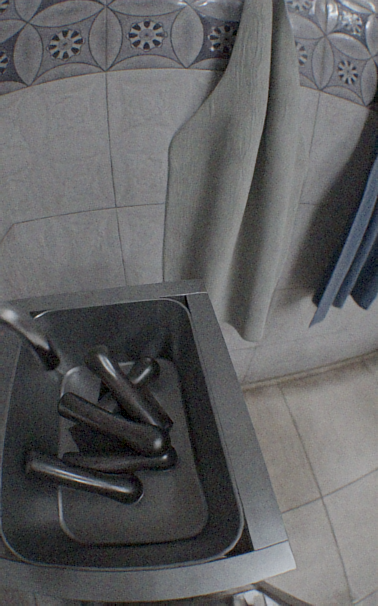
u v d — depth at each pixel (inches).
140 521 11.06
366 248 25.57
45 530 8.66
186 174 20.33
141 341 17.78
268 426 42.77
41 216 20.61
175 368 18.49
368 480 33.24
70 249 23.62
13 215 19.75
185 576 5.87
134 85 14.83
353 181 23.22
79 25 10.19
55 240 22.59
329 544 26.10
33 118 14.63
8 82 11.79
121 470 12.03
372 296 31.16
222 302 28.44
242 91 14.01
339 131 19.15
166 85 15.26
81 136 16.80
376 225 23.32
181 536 10.52
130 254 25.45
